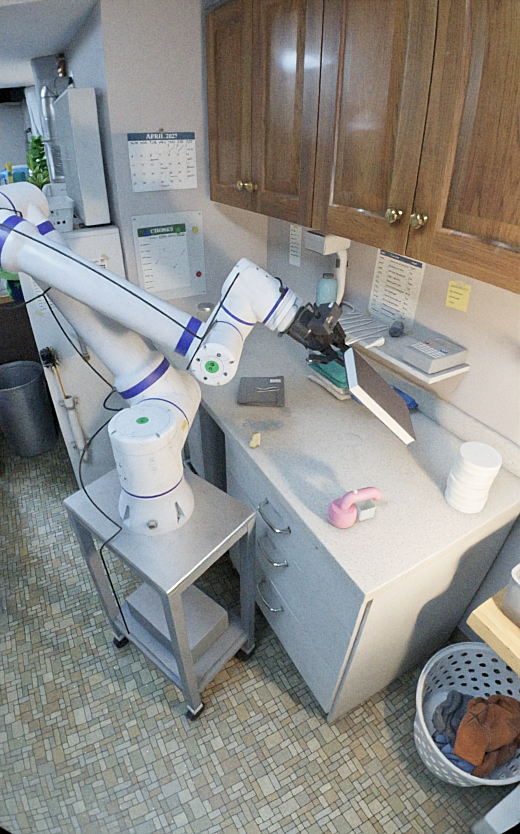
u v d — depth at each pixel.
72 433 2.087
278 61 1.121
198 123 1.625
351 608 0.968
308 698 1.419
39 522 2.082
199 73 1.526
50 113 1.997
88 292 0.814
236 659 1.539
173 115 1.565
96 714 1.350
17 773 1.157
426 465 1.189
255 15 1.139
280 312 0.920
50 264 0.792
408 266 1.329
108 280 0.820
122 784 1.170
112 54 1.356
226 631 1.416
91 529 1.079
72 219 1.671
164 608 0.971
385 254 1.401
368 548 0.946
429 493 1.094
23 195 0.876
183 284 1.938
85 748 1.253
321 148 1.079
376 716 1.361
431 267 1.253
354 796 1.153
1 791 1.095
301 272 1.861
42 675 1.451
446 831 1.032
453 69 0.697
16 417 2.337
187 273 1.921
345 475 1.151
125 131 1.515
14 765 1.178
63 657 1.516
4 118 4.173
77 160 1.548
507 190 0.691
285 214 1.309
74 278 0.803
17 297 2.078
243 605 1.335
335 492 1.096
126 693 1.418
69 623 1.636
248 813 1.117
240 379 1.576
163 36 1.399
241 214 1.913
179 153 1.645
